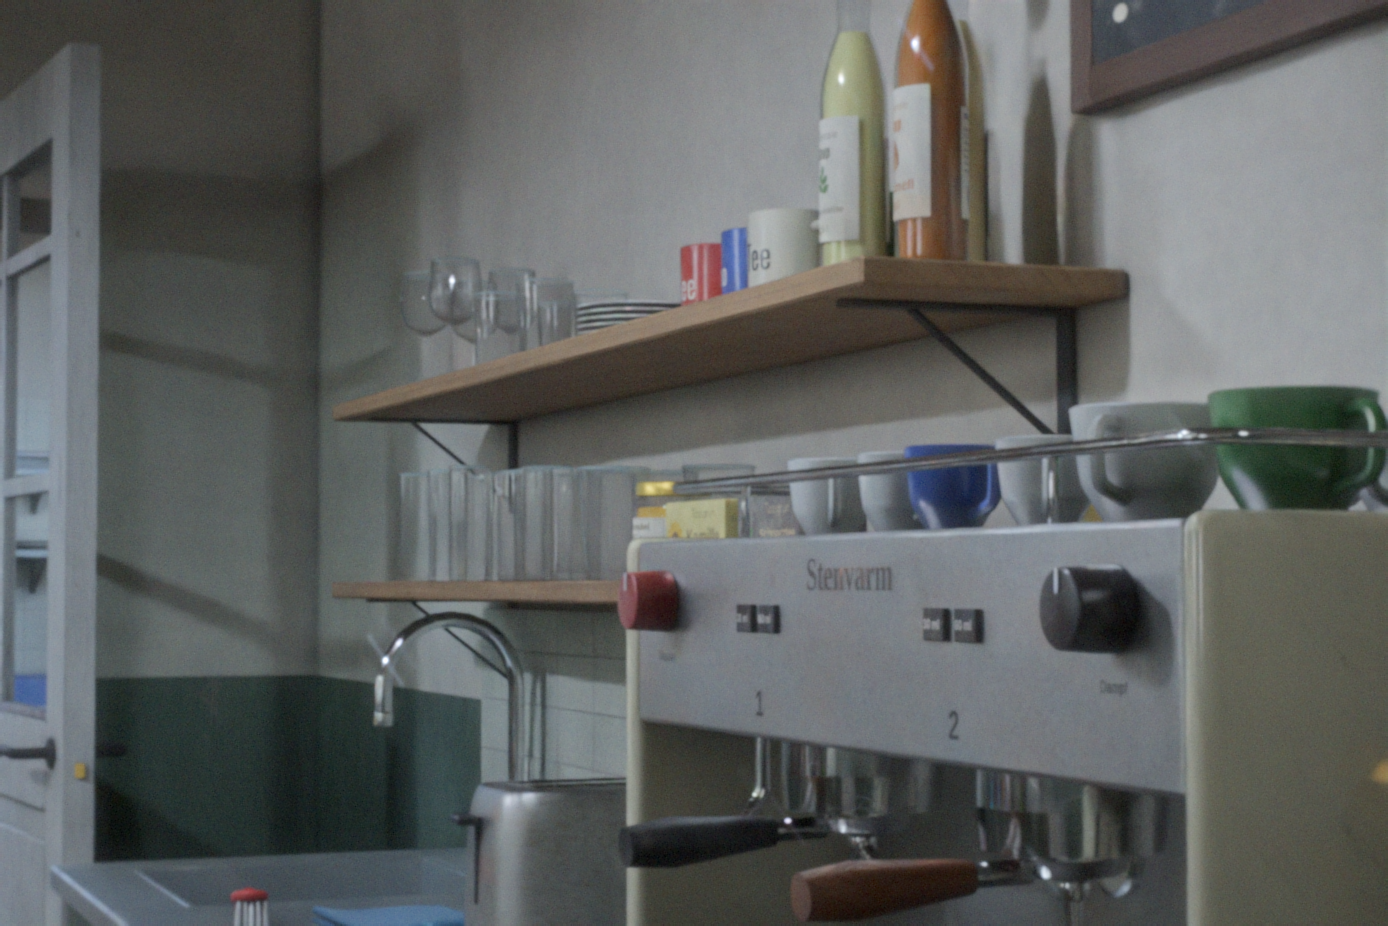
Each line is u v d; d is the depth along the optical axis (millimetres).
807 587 1482
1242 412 1224
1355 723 1113
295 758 4789
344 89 4674
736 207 2881
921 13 2070
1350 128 1804
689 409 3009
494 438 3751
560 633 3411
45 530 3794
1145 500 1326
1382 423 1190
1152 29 2018
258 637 4774
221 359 4769
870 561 1404
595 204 3339
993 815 1305
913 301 2106
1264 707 1095
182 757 4708
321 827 4748
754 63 2837
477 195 3853
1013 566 1251
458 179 3953
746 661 1569
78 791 3577
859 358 2567
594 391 3090
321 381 4813
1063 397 2164
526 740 3544
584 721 3313
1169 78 1988
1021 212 2255
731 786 1773
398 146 4301
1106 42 2084
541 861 2462
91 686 3591
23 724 3814
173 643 4713
